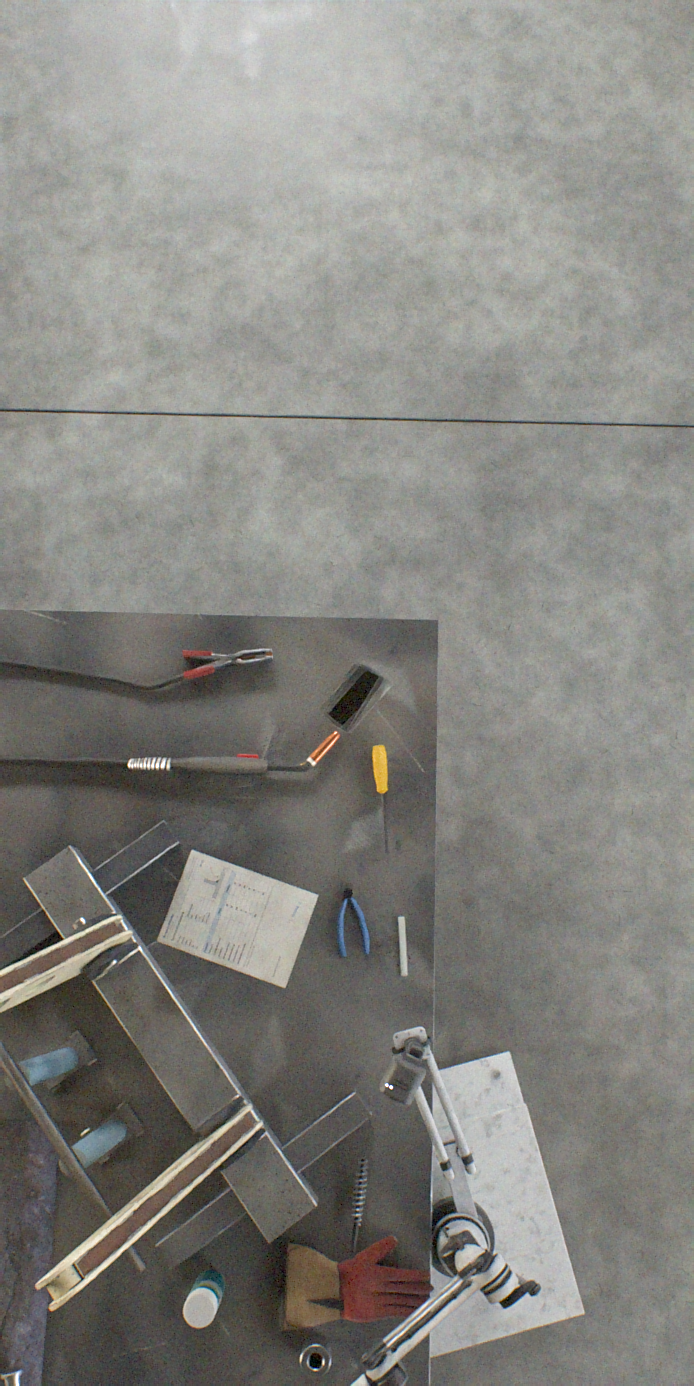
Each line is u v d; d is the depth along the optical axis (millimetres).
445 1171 2302
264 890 2603
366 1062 2524
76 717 2690
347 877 2609
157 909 2596
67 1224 2458
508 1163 2628
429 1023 2541
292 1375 2394
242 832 2631
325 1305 2393
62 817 2641
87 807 2645
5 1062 2129
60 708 2694
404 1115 2501
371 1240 2448
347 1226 2454
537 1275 2578
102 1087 2516
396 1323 2414
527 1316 2561
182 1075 2444
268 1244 2447
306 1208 2387
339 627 2732
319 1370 2343
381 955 2572
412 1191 2468
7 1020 2547
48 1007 2552
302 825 2634
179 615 2740
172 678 2688
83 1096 2512
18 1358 2401
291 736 2678
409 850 2621
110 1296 2428
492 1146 2636
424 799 2645
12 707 2695
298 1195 2393
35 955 2183
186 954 2575
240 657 2704
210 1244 2448
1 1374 2363
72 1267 1848
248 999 2554
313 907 2594
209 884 2606
